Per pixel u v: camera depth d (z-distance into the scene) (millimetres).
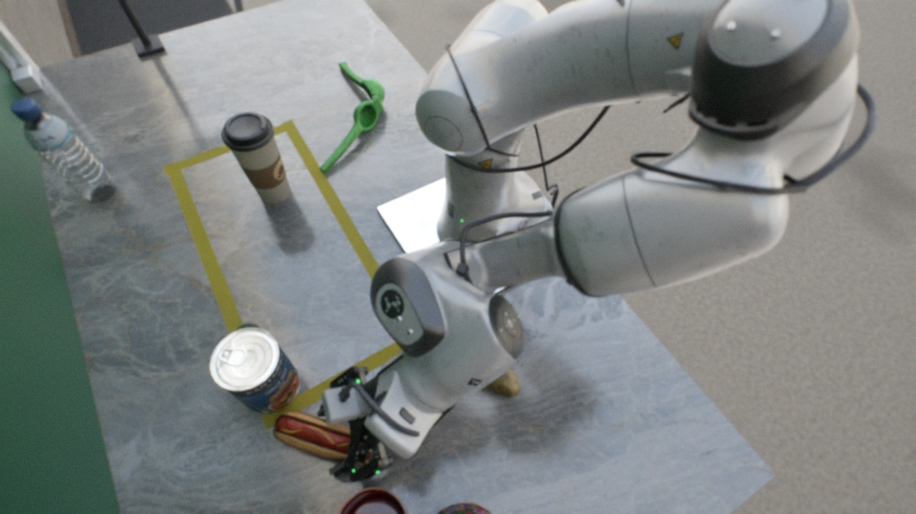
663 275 409
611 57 477
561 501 678
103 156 978
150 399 731
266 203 931
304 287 839
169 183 948
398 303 521
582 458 709
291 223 909
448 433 720
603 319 827
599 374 776
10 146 873
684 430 735
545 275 569
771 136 360
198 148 998
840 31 317
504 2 609
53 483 553
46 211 885
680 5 437
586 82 505
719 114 364
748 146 369
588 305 840
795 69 325
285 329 797
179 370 756
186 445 699
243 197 936
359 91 1107
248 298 824
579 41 489
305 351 779
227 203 928
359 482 681
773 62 327
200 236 886
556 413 741
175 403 729
